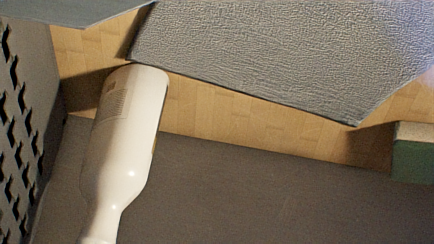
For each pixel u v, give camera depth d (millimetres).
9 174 924
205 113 1123
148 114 1018
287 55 968
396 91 990
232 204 1151
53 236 1123
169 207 1146
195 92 1081
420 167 1075
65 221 1132
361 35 912
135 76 1033
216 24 940
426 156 1049
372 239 1139
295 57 969
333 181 1170
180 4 918
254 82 1027
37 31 957
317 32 921
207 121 1140
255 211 1148
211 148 1183
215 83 1044
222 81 1037
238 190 1159
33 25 936
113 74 1063
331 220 1148
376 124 1072
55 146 1148
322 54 955
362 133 1097
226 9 914
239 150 1183
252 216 1145
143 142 1005
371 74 969
